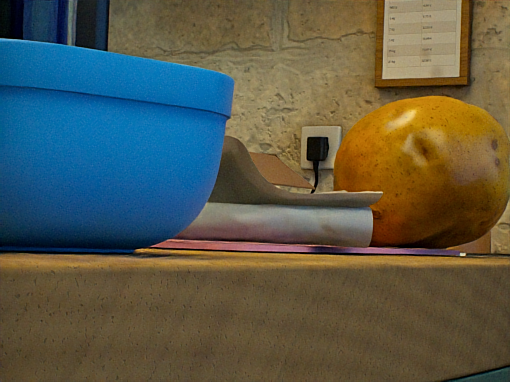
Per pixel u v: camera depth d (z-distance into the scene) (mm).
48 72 273
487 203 563
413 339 356
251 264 273
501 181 563
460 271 390
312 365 298
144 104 293
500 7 2242
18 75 270
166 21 2572
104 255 289
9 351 201
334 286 309
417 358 359
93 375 221
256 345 273
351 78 2370
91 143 283
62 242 297
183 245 458
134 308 232
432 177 551
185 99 301
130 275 230
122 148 290
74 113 279
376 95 2345
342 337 313
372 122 571
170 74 297
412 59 2295
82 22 718
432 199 553
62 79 275
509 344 436
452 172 552
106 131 286
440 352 375
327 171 2385
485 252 1829
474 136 559
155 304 238
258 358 274
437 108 565
